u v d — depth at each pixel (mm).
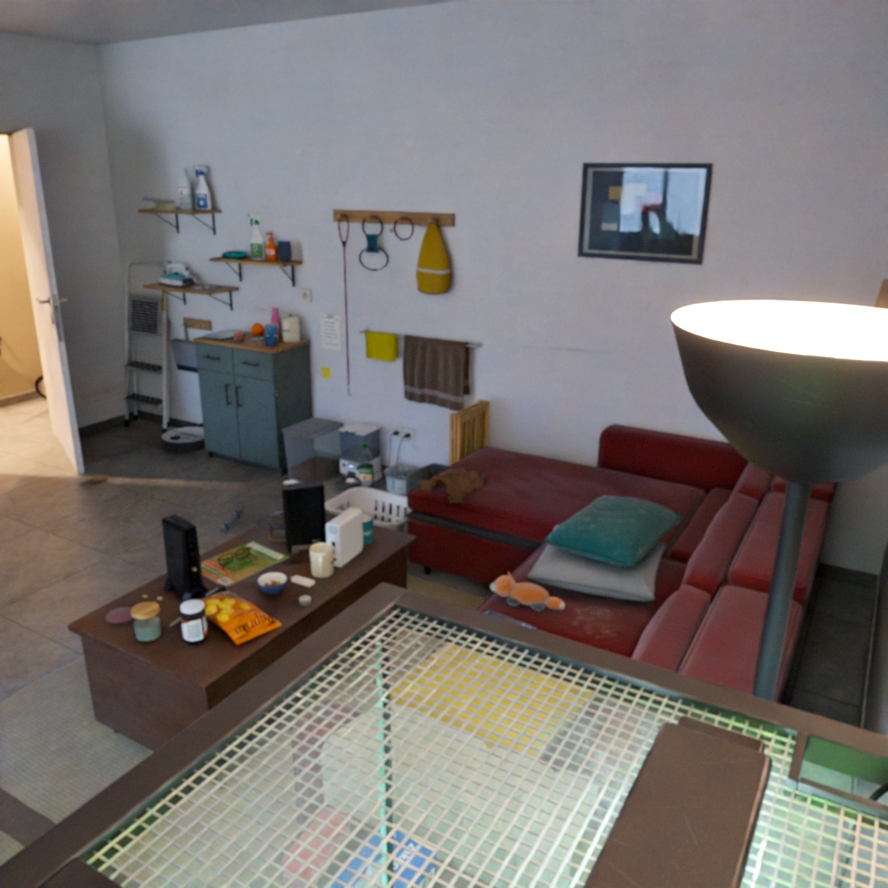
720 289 3536
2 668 2929
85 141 5151
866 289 3238
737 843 350
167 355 5480
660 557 2781
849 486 3487
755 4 3152
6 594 3446
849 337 827
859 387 607
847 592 3515
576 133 3669
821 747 442
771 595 811
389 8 3952
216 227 4990
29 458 5091
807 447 661
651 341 3765
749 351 637
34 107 4812
